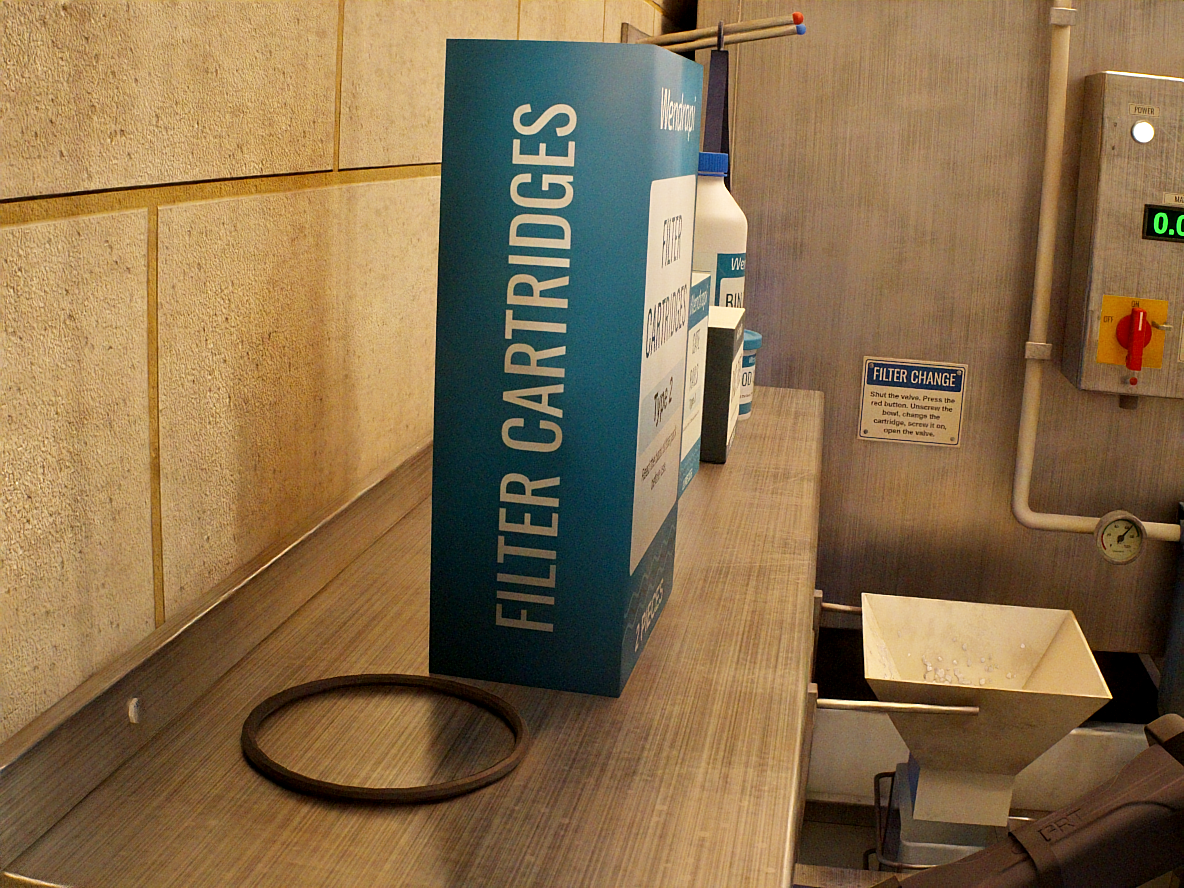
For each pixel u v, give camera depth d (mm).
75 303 464
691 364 908
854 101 1887
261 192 615
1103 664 2616
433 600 600
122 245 493
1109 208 1709
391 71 779
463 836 465
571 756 532
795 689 606
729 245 1232
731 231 1230
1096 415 1912
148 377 524
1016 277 1895
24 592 445
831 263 1941
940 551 1995
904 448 1975
